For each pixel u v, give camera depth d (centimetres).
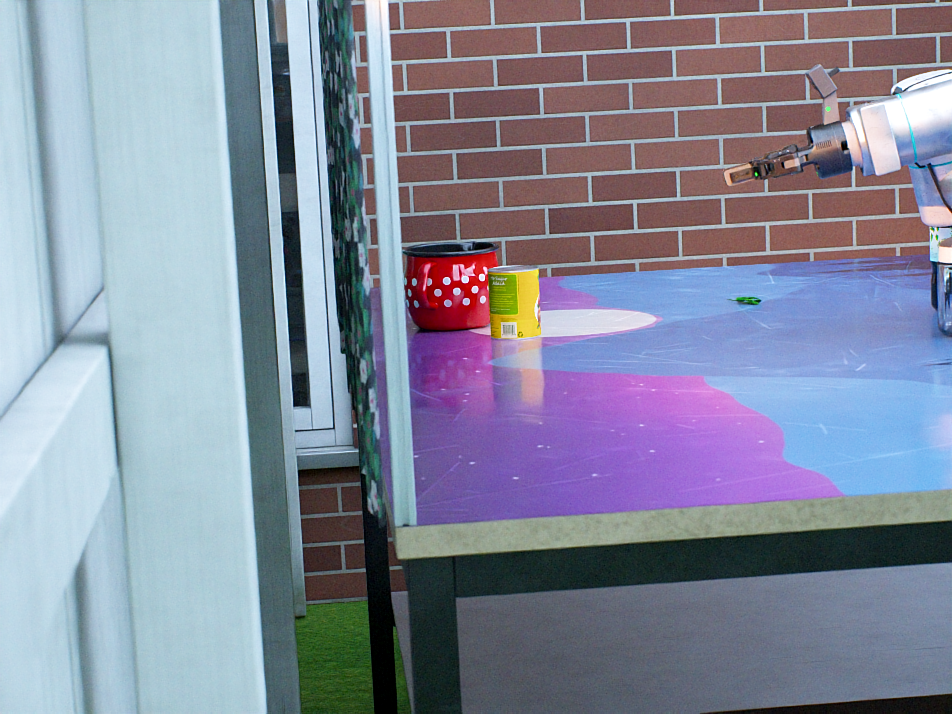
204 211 144.2
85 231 173.4
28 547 100.5
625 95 456.1
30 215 139.3
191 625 148.6
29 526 101.2
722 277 364.7
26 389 127.8
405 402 187.1
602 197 459.1
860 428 223.4
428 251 324.1
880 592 367.1
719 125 458.9
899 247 466.5
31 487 102.8
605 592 376.3
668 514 190.8
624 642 344.9
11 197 130.9
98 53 141.9
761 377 259.0
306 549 465.6
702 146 459.3
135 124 142.9
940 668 322.6
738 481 200.4
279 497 299.6
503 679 328.3
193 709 149.5
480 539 189.6
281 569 301.3
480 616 364.8
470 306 312.7
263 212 293.2
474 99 453.5
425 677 192.2
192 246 144.5
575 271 461.1
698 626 351.9
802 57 458.1
